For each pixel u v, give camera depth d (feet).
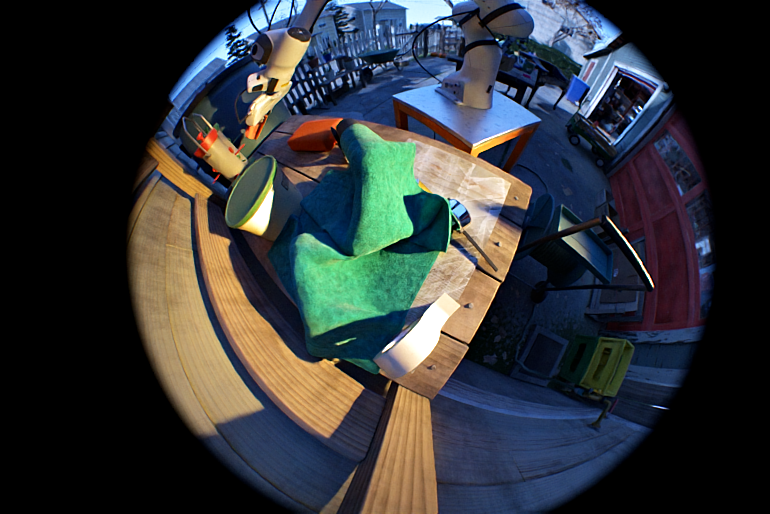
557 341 2.931
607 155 4.081
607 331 2.596
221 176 1.166
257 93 0.840
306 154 1.145
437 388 0.690
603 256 1.447
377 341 0.748
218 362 0.238
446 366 0.727
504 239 0.914
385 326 0.741
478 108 1.333
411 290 0.822
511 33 0.402
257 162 0.660
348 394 0.545
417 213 0.868
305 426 0.252
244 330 0.411
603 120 6.295
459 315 0.803
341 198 0.945
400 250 0.878
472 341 3.196
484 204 0.971
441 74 6.964
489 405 1.223
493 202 0.976
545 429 0.797
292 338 0.661
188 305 0.240
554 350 2.885
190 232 0.497
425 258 0.866
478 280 0.851
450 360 0.737
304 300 0.533
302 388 0.404
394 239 0.755
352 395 0.553
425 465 0.213
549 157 4.774
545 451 0.398
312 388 0.443
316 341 0.578
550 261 2.237
